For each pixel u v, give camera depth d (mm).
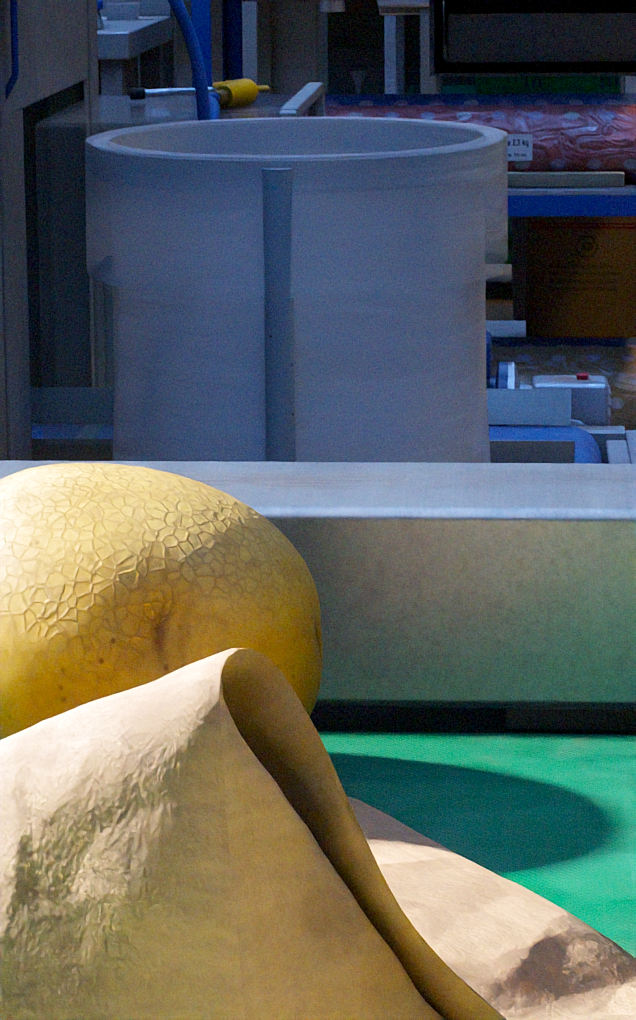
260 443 2411
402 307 2419
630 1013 511
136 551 606
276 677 414
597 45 5119
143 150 2639
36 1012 410
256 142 2720
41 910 410
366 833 595
